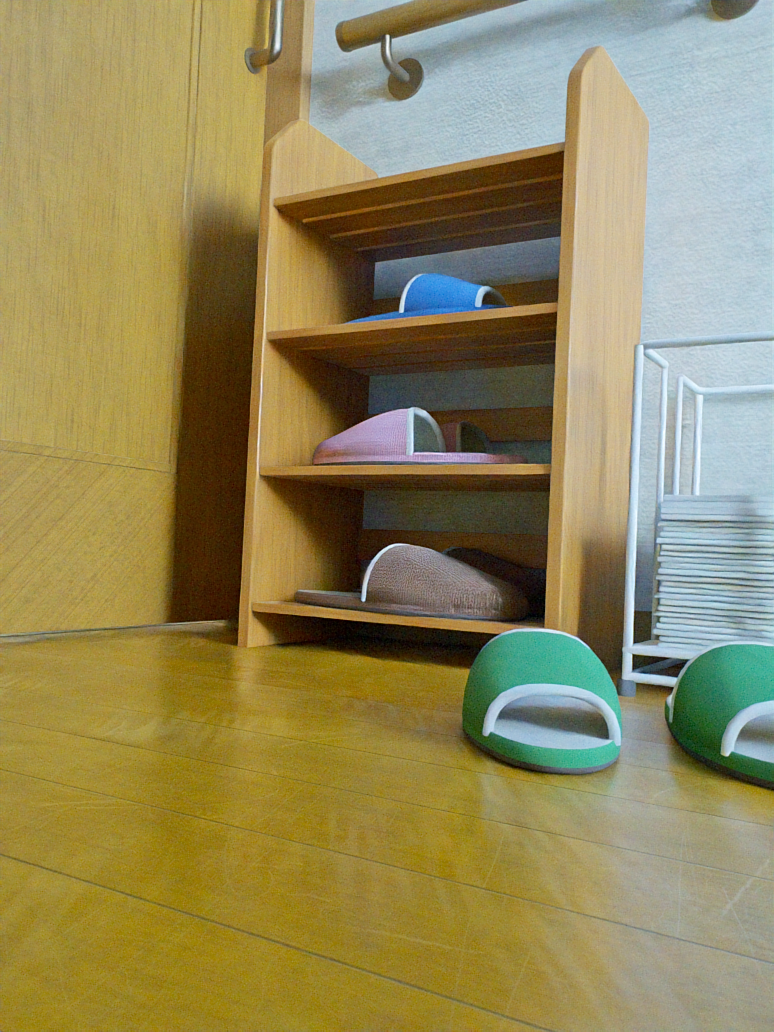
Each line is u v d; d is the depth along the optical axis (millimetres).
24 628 982
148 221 1131
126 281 1102
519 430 1091
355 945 268
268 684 753
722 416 996
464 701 580
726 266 1003
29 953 254
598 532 920
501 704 526
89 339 1056
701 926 294
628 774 497
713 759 517
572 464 850
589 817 411
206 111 1207
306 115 1296
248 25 1276
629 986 251
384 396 1215
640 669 816
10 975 241
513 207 1003
